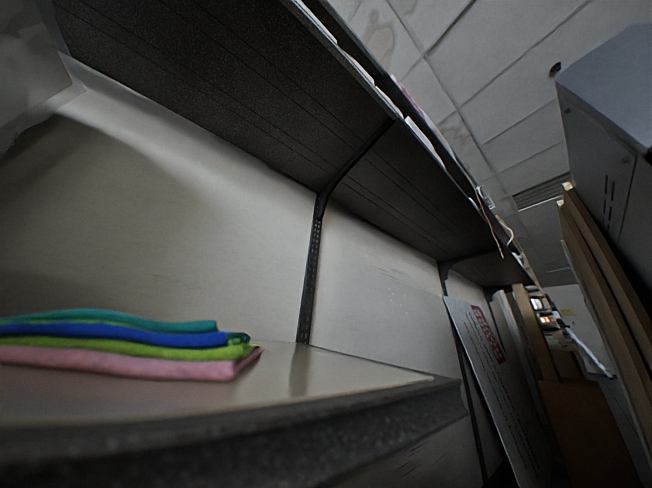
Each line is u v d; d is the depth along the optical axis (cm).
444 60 125.7
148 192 42.7
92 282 32.1
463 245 109.4
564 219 43.7
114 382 8.8
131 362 10.0
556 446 127.0
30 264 28.0
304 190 77.0
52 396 6.4
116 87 45.9
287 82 43.2
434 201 76.9
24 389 6.4
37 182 31.5
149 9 32.6
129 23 34.4
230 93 46.2
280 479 7.2
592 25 98.7
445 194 72.5
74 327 10.6
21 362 8.5
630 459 70.3
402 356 77.1
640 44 15.6
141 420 6.3
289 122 52.2
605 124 17.4
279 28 34.7
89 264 32.6
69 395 6.7
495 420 82.7
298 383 12.7
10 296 25.6
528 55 116.5
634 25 16.2
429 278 121.2
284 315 52.6
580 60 19.6
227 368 11.2
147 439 5.4
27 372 8.0
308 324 53.9
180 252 42.6
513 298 175.2
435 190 71.1
